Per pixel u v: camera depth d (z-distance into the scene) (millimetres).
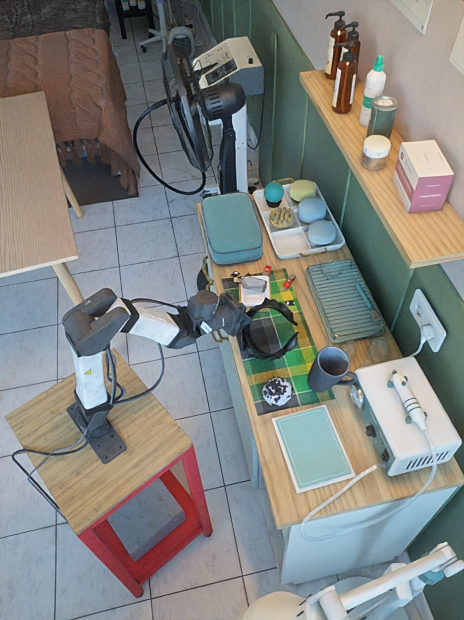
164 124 3676
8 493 2052
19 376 2391
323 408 1342
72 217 3077
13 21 3323
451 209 1131
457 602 1503
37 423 1356
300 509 1199
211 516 1975
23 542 1936
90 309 1064
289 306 1576
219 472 2080
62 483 1255
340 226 1865
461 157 1074
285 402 1355
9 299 2687
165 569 1864
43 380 2374
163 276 2760
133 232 2982
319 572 1730
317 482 1223
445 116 1104
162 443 1311
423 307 1318
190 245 2904
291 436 1296
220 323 1309
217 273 1673
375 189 1181
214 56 2413
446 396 1329
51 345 2496
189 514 1835
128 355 2448
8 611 1801
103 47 3059
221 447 2146
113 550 1768
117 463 1282
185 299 2655
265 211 1817
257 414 1351
